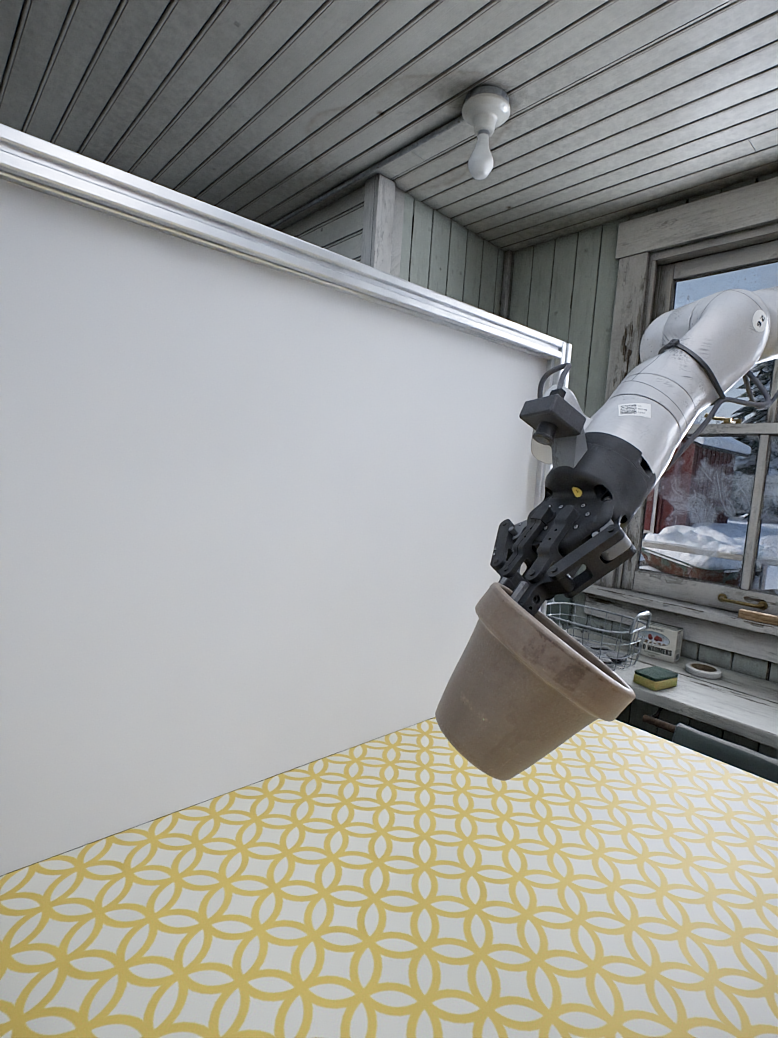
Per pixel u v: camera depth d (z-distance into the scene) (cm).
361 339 70.1
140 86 135.0
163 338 54.1
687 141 136.5
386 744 78.9
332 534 70.7
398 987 42.0
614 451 42.0
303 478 66.8
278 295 61.7
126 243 50.9
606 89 121.9
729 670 154.2
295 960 43.7
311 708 71.7
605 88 121.6
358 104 134.3
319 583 70.2
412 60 118.7
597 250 182.6
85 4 112.0
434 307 73.9
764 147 136.1
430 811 64.0
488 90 123.9
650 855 58.9
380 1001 40.8
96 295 49.8
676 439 44.4
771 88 117.2
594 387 184.2
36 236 46.4
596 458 42.0
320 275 61.8
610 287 179.5
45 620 50.1
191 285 55.3
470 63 118.0
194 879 51.3
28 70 133.0
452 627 89.0
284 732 69.3
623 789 71.4
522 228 189.1
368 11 107.5
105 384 51.2
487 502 91.2
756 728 117.9
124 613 54.7
